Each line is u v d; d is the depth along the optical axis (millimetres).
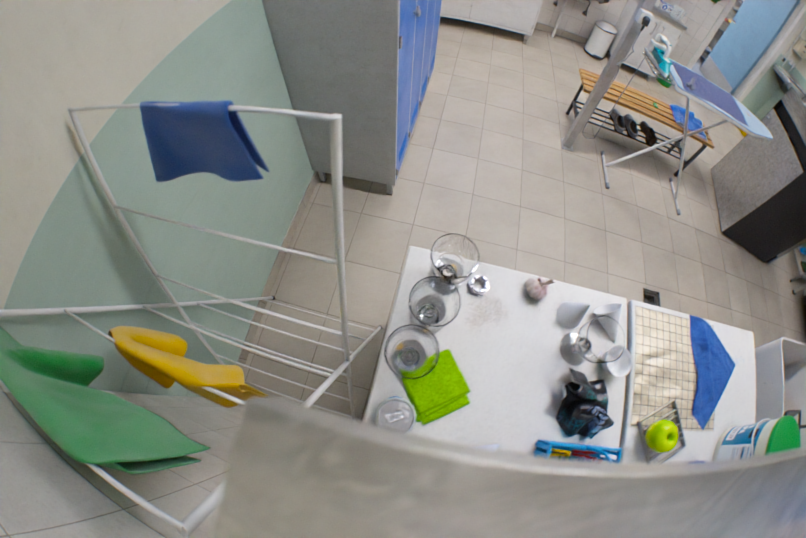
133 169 615
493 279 732
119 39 438
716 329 683
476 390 632
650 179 1998
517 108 2201
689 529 56
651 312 703
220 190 999
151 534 224
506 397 626
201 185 894
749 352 650
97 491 237
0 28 164
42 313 397
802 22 1026
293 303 1564
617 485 65
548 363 655
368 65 1046
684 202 1935
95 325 577
